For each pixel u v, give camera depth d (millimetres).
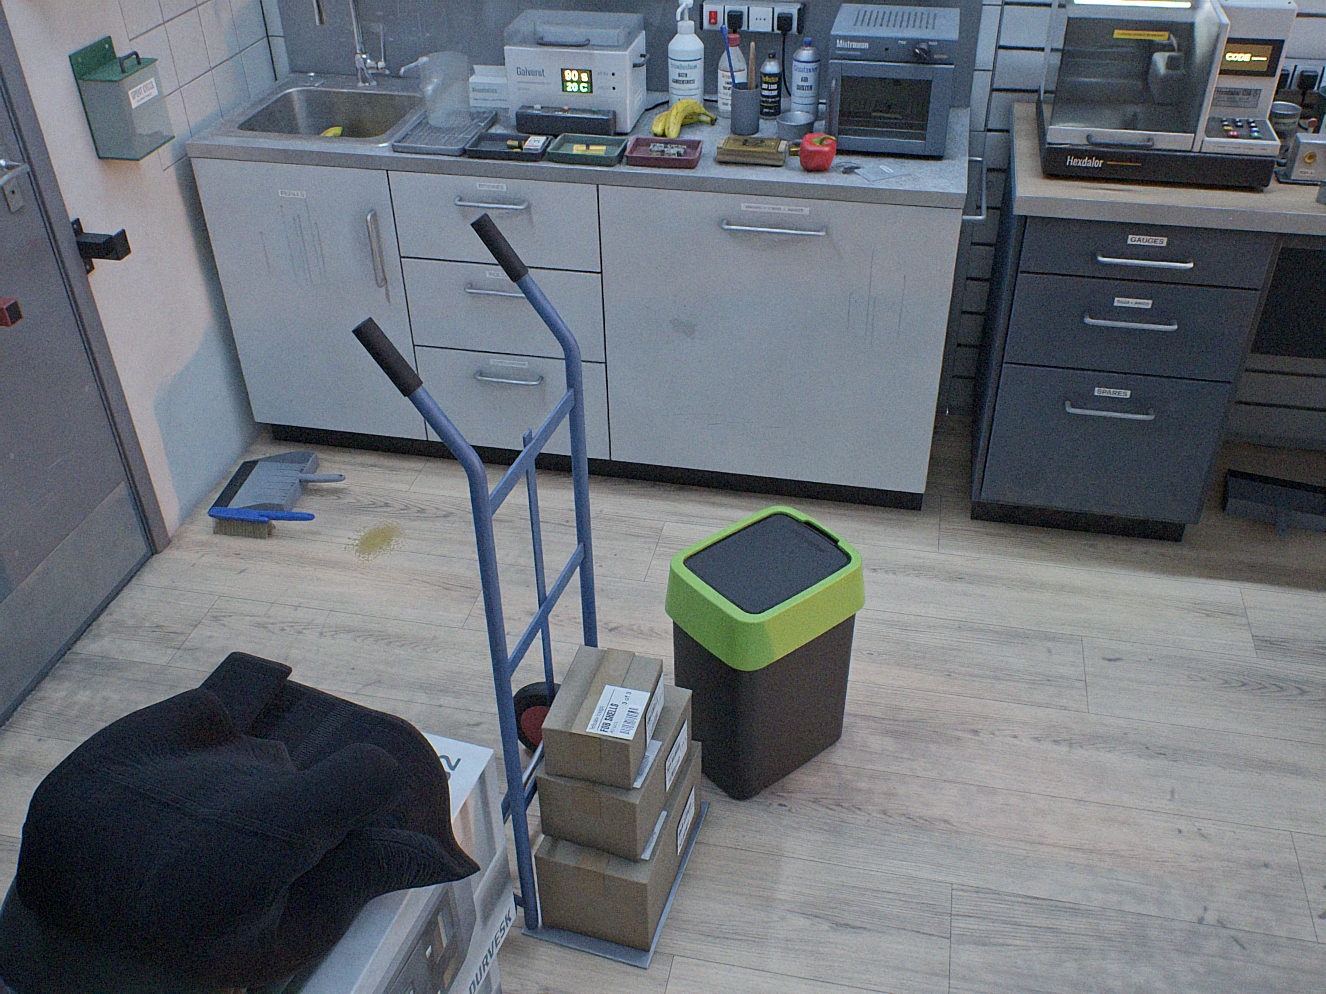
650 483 3281
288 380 3256
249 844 1142
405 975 1488
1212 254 2536
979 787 2423
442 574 2982
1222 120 2550
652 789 2035
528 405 3142
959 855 2292
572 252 2865
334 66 3312
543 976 2100
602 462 3285
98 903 1185
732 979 2091
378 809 1229
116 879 1173
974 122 3054
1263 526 3093
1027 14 2886
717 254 2792
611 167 2740
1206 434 2772
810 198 2673
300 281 3068
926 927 2168
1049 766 2464
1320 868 2257
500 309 2995
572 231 2834
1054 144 2551
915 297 2753
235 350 3323
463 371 3123
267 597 2921
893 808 2383
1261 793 2401
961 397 3500
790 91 3098
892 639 2773
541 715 2405
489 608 1730
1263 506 3088
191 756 1329
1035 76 2962
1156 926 2163
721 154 2736
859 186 2631
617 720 1952
